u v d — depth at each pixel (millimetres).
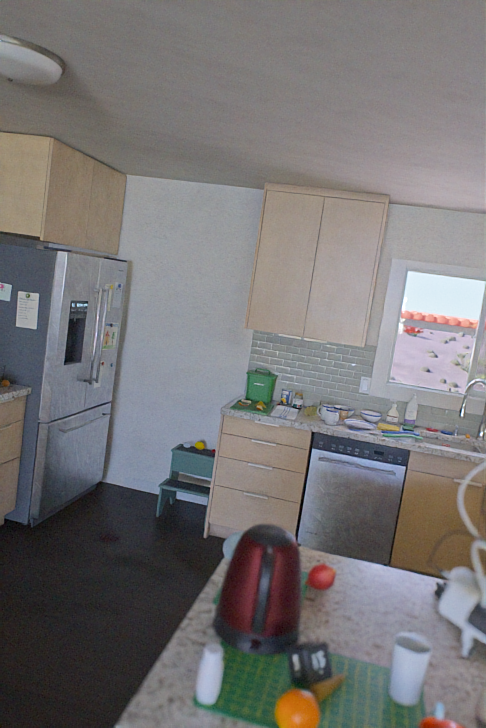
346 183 3792
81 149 3939
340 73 1979
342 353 4445
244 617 1360
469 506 3755
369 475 3874
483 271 4178
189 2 1629
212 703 1179
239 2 1587
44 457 3840
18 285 3776
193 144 3323
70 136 3583
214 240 4594
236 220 4544
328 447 3917
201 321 4670
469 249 4201
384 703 1254
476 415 4275
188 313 4688
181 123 2911
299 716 1095
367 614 1610
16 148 3692
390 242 4313
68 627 2916
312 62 1921
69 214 3954
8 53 2098
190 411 4752
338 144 2878
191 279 4660
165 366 4766
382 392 4398
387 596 1726
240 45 1869
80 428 4249
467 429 4296
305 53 1857
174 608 3219
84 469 4421
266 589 1286
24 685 2479
